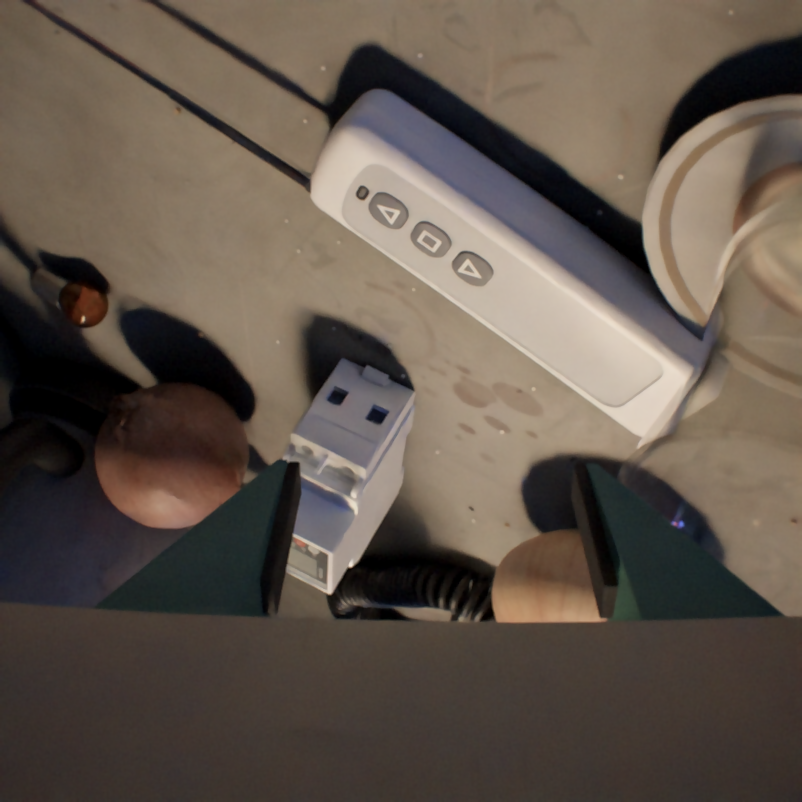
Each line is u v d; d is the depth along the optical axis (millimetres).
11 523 507
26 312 534
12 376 625
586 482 152
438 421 413
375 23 266
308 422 389
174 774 66
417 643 79
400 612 605
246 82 309
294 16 277
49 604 496
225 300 420
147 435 446
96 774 65
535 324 296
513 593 387
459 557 503
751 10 207
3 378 637
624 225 280
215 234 385
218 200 367
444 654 78
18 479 521
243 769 66
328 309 388
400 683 75
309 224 352
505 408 382
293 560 417
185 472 445
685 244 261
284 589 678
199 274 414
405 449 444
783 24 205
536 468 404
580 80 248
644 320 277
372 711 72
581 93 251
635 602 118
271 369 447
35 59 351
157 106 340
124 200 398
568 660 77
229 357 458
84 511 515
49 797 63
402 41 266
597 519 142
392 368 399
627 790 64
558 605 372
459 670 76
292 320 407
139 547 526
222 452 455
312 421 389
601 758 67
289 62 293
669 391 288
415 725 71
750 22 209
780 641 78
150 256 422
